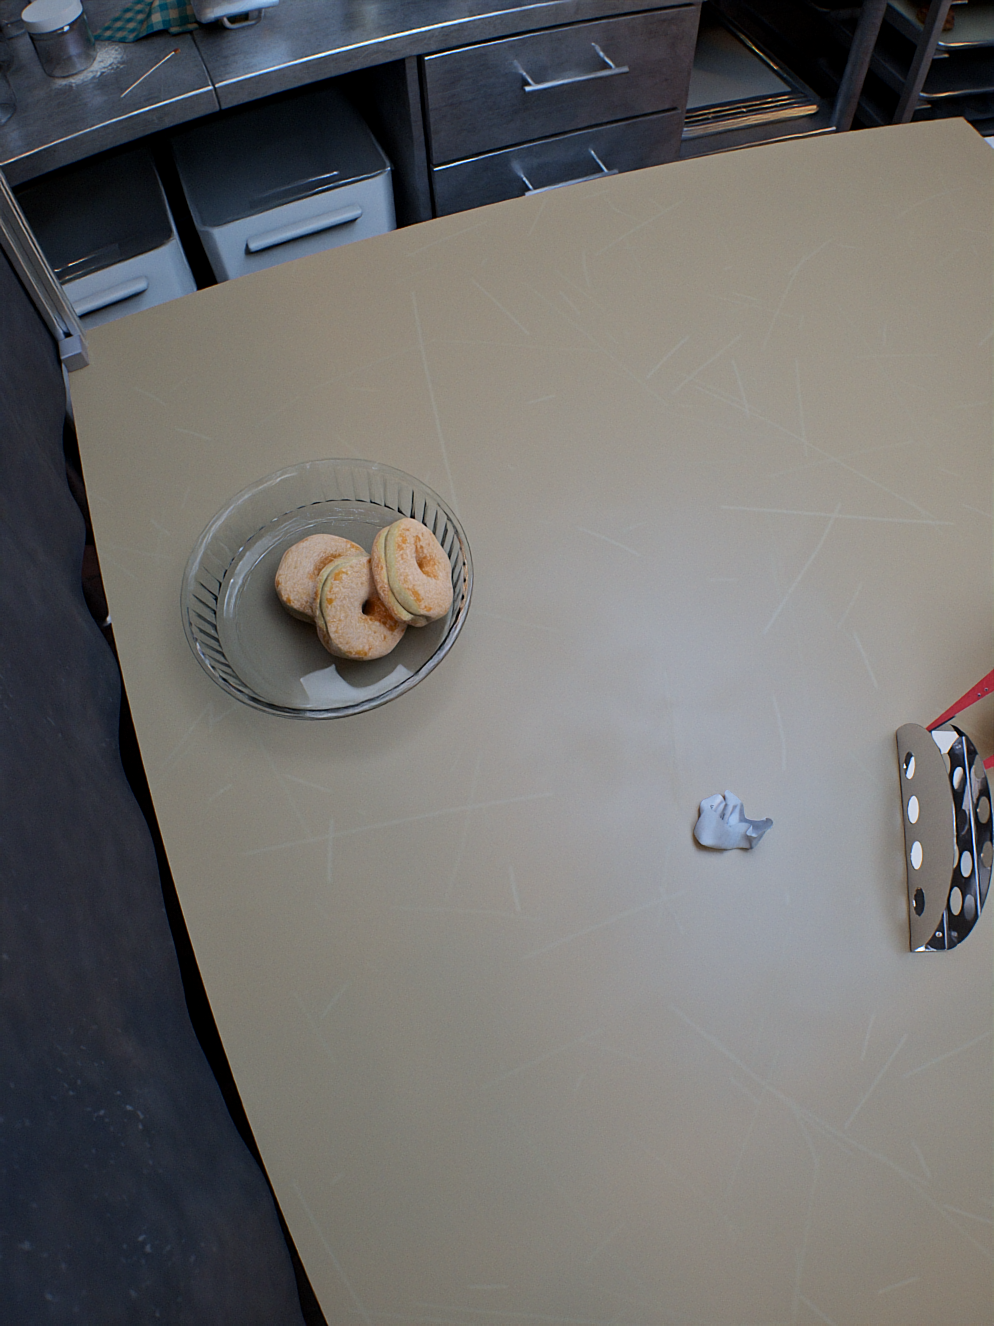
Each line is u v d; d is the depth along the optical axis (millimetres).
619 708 810
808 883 743
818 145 1143
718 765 787
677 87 1300
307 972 717
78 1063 472
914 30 1381
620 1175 648
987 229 1080
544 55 1167
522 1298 606
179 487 912
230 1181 580
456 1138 662
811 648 832
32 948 480
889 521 889
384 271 1034
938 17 1293
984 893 660
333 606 763
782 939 724
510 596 857
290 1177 647
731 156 1127
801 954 718
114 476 919
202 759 792
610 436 931
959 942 692
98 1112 459
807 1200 633
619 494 902
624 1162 652
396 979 715
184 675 826
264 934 729
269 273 1038
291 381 967
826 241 1058
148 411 954
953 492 904
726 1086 675
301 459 923
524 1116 669
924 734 731
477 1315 600
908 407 950
